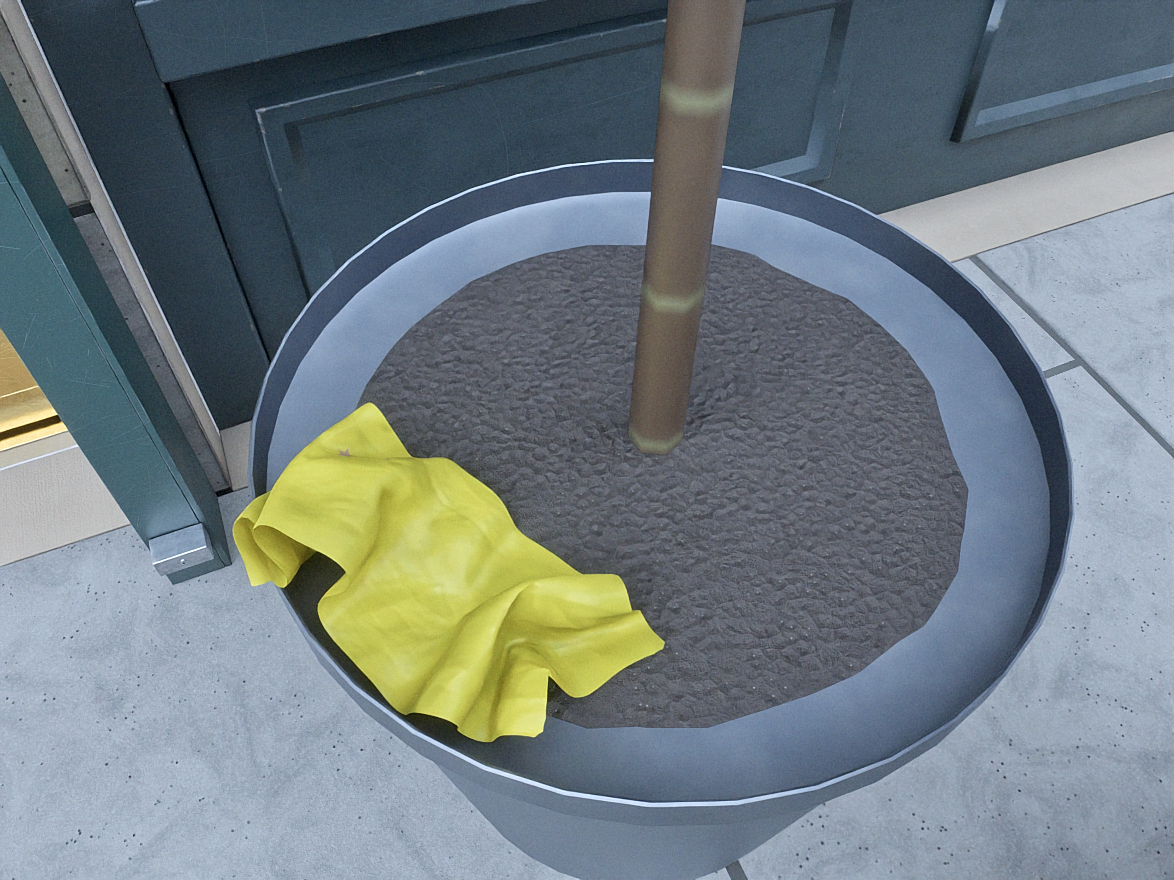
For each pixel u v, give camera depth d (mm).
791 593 441
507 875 675
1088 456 921
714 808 350
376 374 532
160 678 772
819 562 449
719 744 395
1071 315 1049
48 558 846
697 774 385
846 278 582
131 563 844
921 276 566
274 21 636
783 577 446
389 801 709
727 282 582
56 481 901
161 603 818
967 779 717
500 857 683
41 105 571
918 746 363
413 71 763
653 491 480
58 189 611
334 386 524
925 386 526
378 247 560
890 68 988
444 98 804
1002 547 455
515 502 475
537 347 545
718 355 541
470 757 358
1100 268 1101
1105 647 788
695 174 360
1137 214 1170
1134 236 1141
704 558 453
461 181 875
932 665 416
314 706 758
